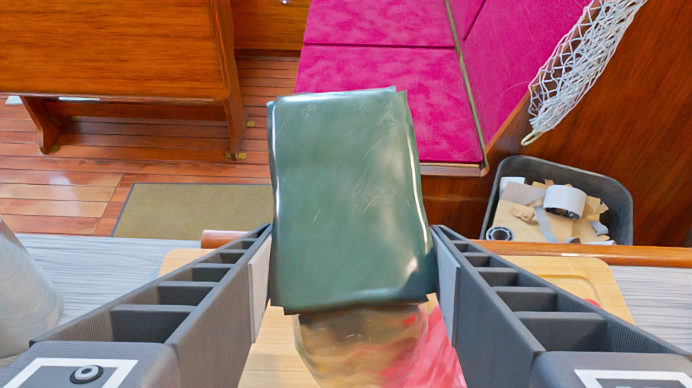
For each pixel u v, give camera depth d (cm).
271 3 217.5
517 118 106.3
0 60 152.5
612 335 7.3
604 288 40.5
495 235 89.7
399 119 14.9
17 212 167.6
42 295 38.4
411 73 147.6
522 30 117.1
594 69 92.2
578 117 105.4
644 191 121.1
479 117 133.5
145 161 185.9
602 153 112.6
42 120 184.3
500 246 45.6
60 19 141.2
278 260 12.9
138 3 136.4
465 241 12.5
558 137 109.7
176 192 173.0
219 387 8.5
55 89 159.8
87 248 45.9
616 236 104.2
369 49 160.3
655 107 102.5
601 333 7.5
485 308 8.5
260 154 188.9
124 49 147.5
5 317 35.7
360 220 13.2
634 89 99.5
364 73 147.4
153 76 154.3
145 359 6.1
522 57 114.8
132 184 176.8
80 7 138.1
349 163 14.0
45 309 38.9
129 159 186.8
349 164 14.0
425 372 34.7
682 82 97.8
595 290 40.5
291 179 13.9
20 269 35.7
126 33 143.5
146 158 187.0
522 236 99.4
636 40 91.6
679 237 127.6
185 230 160.8
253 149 191.0
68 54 149.7
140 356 6.1
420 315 14.1
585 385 5.6
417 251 13.0
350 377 17.8
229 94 171.3
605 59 94.8
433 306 39.3
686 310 41.6
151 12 138.2
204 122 202.8
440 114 134.2
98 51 148.5
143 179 179.0
